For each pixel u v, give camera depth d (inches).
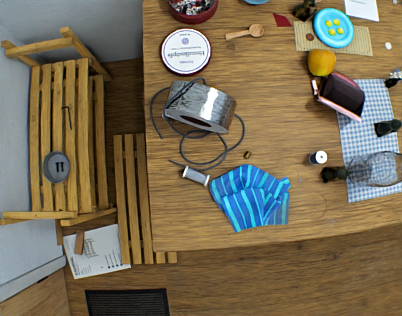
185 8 32.25
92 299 58.66
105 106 61.95
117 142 60.42
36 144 48.24
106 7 42.17
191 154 31.50
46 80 49.08
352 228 30.80
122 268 59.38
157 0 32.85
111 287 59.09
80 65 49.22
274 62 32.21
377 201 31.00
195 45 31.81
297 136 31.59
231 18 32.63
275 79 32.06
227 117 27.38
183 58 31.70
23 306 41.84
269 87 32.00
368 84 31.94
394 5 32.86
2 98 42.37
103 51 57.46
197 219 30.99
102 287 59.09
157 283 59.16
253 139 31.59
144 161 60.11
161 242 30.83
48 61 58.19
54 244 56.59
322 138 31.56
